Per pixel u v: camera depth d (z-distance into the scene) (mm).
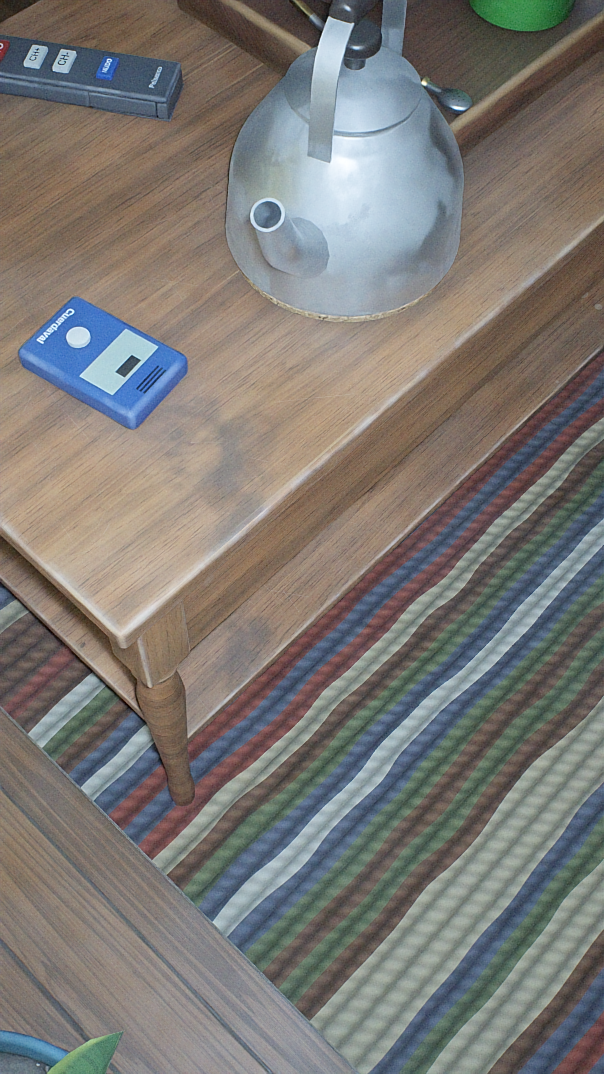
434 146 744
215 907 1025
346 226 738
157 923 1021
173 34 962
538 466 1281
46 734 1103
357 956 1007
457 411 1143
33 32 958
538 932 1022
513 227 858
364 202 731
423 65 942
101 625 688
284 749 1103
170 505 723
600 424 1314
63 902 1028
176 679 830
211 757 1096
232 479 735
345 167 721
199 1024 979
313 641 1162
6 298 807
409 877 1044
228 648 1002
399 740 1111
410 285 789
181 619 742
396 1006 987
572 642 1171
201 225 850
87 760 1091
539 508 1253
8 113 906
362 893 1035
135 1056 965
